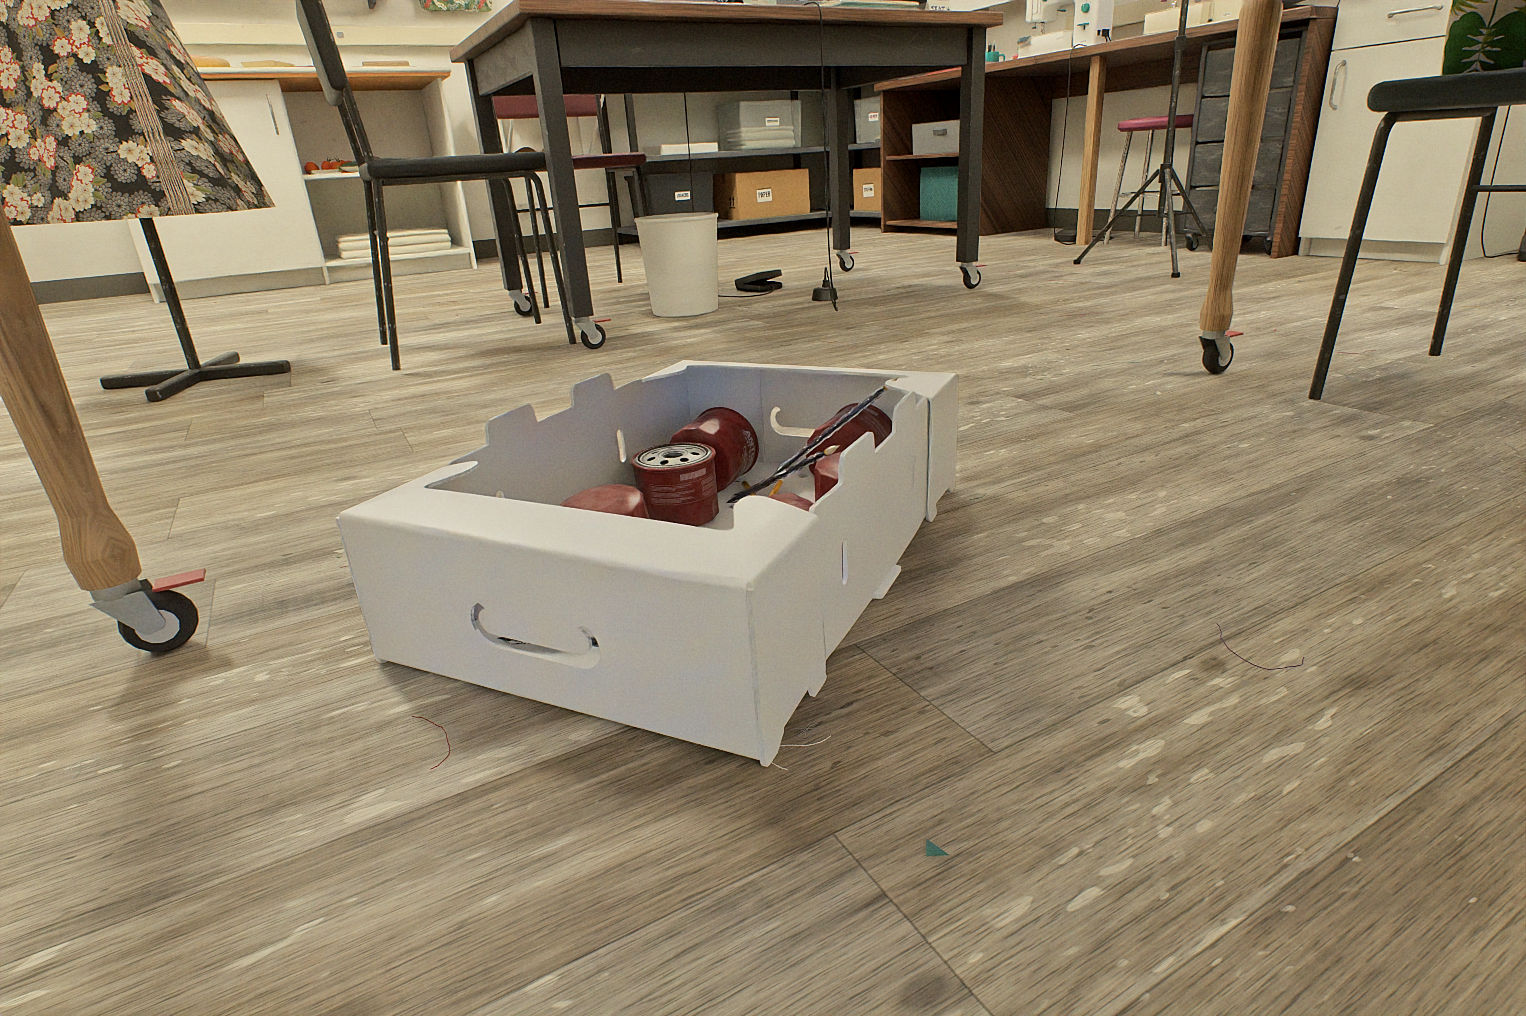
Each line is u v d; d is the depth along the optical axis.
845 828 0.546
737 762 0.612
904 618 0.788
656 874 0.520
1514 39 1.084
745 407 1.170
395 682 0.737
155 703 0.729
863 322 2.202
